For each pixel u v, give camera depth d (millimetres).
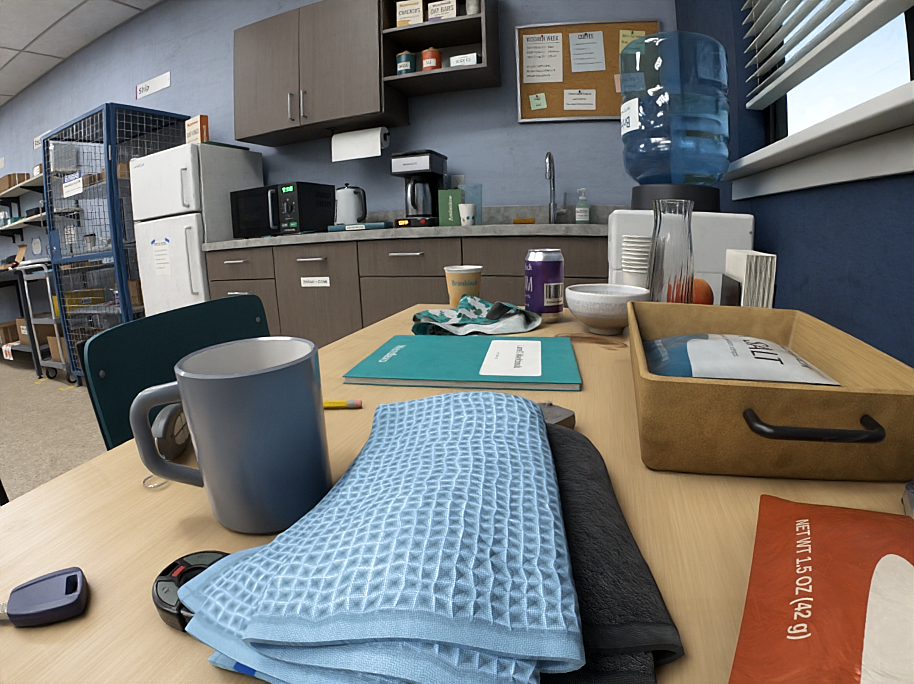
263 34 1962
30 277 2565
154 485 265
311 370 235
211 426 207
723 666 137
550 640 120
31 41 2360
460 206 1725
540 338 614
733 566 190
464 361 518
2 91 2988
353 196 2092
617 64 1845
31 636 135
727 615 161
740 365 379
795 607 129
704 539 212
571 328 709
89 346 513
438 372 481
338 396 442
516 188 2155
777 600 138
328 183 2432
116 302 2297
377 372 486
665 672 140
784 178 772
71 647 136
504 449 217
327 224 2299
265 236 1997
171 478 230
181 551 209
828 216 625
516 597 133
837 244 600
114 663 134
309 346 258
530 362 507
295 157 2449
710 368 385
